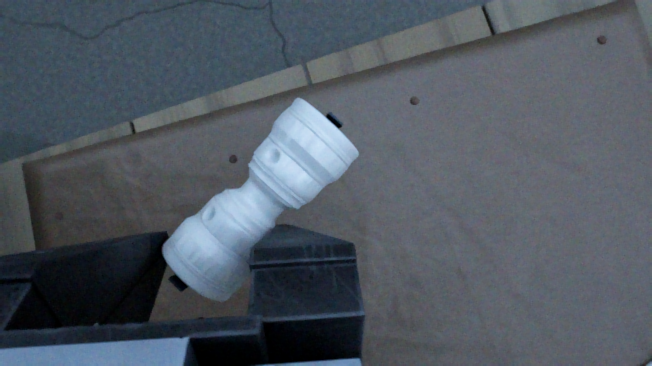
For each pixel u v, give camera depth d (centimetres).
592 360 29.4
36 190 34.0
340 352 9.6
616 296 29.7
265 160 17.1
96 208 33.4
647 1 32.0
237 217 17.0
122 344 7.9
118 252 13.9
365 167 32.1
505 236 30.7
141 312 15.5
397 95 32.6
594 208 30.5
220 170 32.9
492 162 31.4
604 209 30.4
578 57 31.8
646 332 29.3
